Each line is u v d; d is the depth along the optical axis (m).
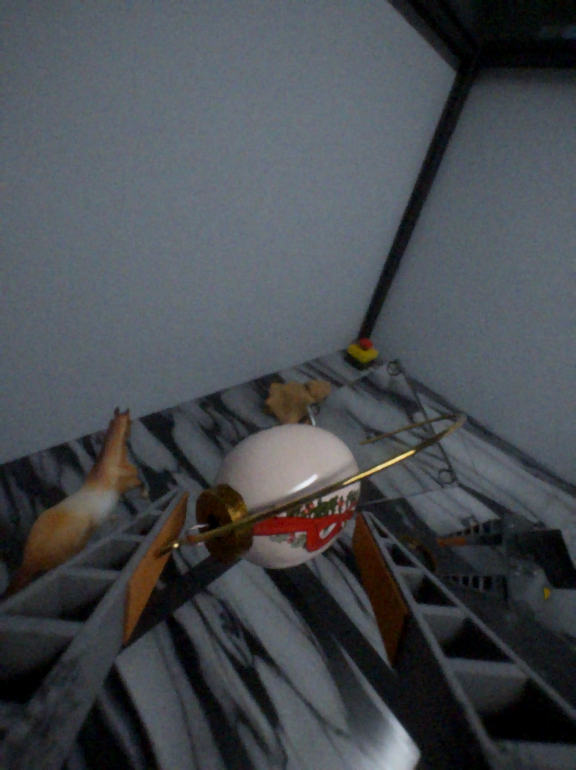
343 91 0.471
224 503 0.081
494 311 0.710
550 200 0.588
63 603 0.063
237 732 0.286
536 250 0.624
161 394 0.574
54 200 0.322
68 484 0.442
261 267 0.561
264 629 0.354
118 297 0.422
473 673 0.055
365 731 0.304
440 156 0.690
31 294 0.355
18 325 0.363
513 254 0.654
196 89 0.349
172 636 0.332
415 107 0.591
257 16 0.348
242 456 0.093
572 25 1.273
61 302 0.380
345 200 0.607
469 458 0.674
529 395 0.708
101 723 0.273
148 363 0.516
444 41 0.540
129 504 0.437
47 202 0.319
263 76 0.387
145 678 0.302
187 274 0.471
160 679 0.304
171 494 0.099
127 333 0.461
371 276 0.836
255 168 0.448
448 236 0.735
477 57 0.583
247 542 0.081
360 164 0.580
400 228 0.785
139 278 0.427
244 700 0.304
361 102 0.504
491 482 0.628
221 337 0.593
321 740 0.293
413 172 0.701
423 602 0.079
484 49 0.573
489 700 0.056
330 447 0.101
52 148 0.299
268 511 0.070
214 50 0.340
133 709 0.284
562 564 0.318
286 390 0.633
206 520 0.088
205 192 0.420
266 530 0.082
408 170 0.685
